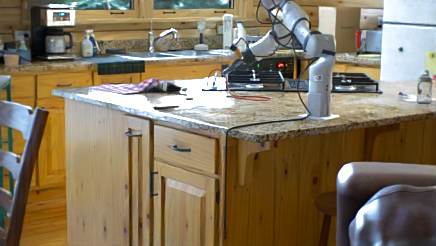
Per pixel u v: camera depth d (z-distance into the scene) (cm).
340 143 361.9
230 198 326.9
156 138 355.1
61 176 556.7
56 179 554.7
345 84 422.1
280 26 380.4
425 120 396.7
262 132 305.1
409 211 186.6
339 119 337.1
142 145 364.1
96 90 416.3
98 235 406.4
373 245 184.0
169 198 352.3
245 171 322.8
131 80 580.4
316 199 335.5
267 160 336.3
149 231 366.9
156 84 412.1
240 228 332.5
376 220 187.2
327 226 335.0
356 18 676.5
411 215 185.2
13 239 265.5
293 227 351.3
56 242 471.1
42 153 545.4
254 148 316.1
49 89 541.8
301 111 356.9
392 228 184.2
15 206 264.1
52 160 550.9
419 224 183.3
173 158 346.8
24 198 265.3
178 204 347.6
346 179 205.4
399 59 575.1
